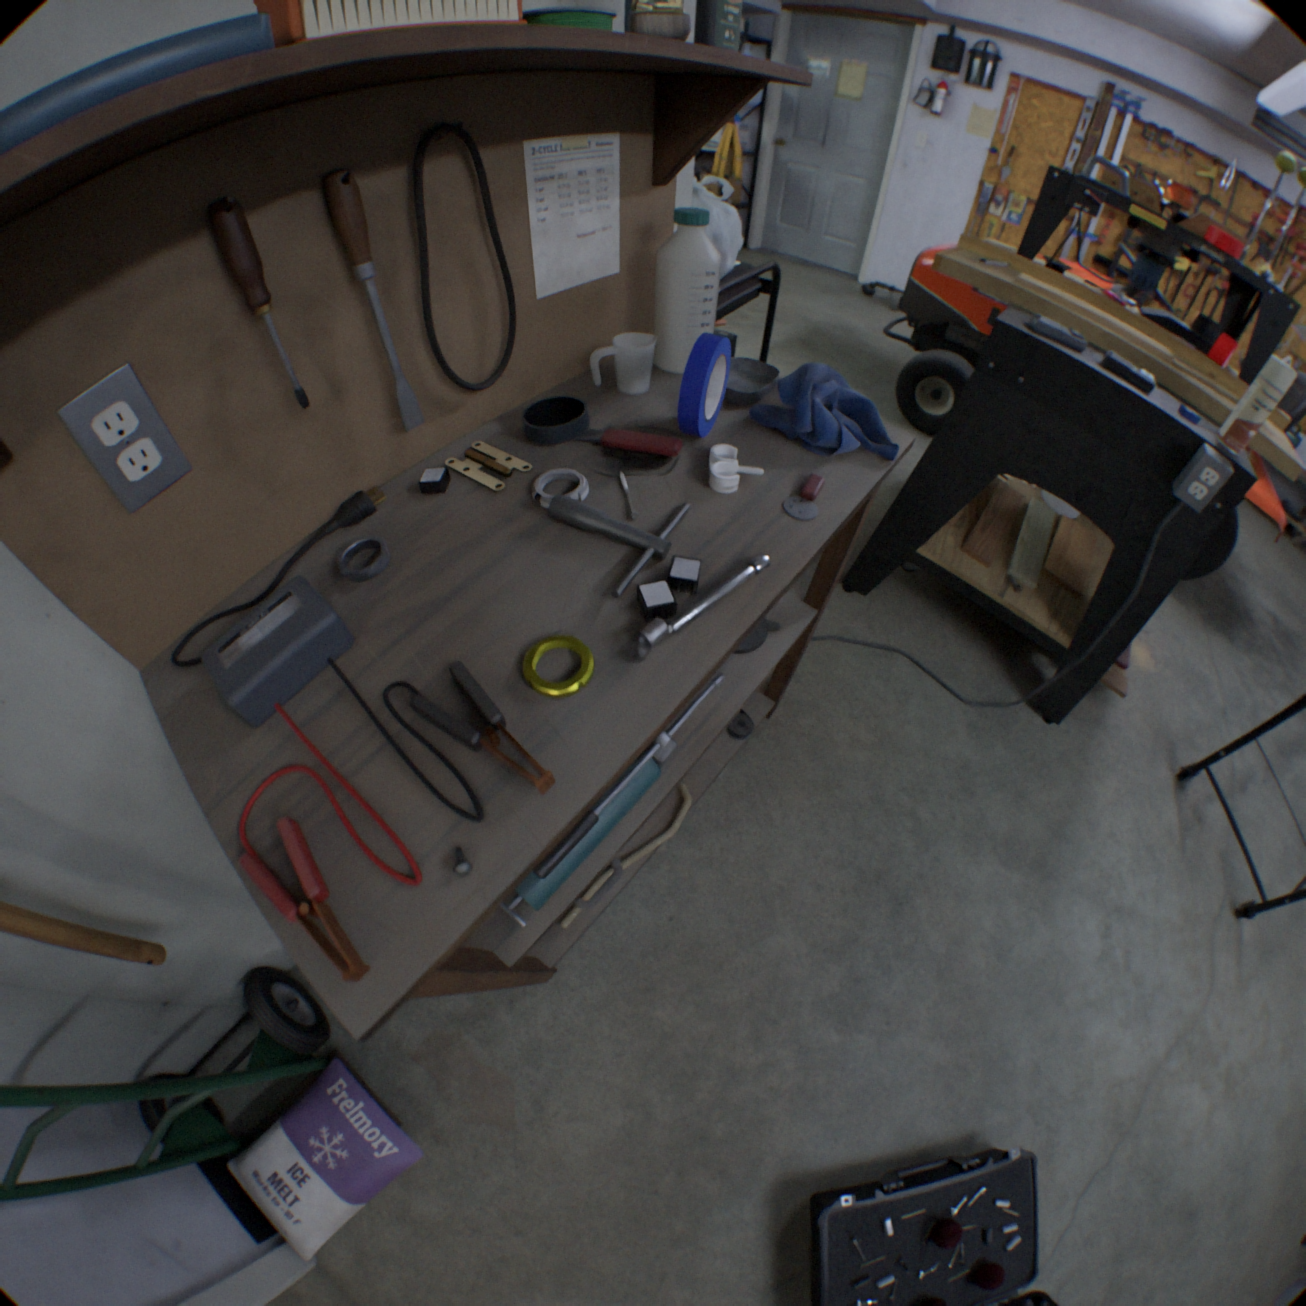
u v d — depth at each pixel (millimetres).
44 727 330
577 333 634
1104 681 1285
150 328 260
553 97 369
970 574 1238
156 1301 239
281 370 375
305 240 314
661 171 520
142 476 317
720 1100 834
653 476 560
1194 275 1779
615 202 525
